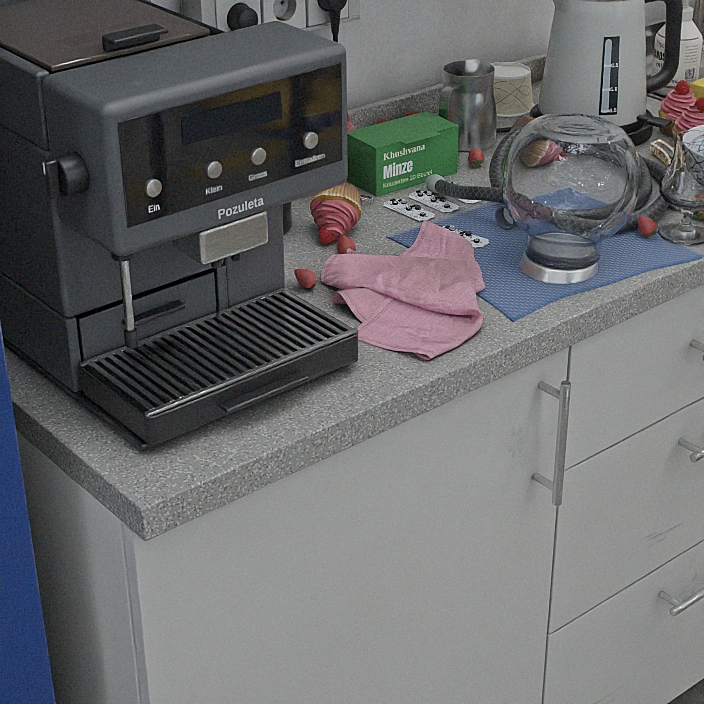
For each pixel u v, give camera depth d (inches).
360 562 62.41
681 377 73.65
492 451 65.55
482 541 67.77
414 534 64.14
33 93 51.52
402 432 60.88
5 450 51.51
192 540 55.21
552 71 80.90
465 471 64.80
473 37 88.52
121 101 48.41
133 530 52.67
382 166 74.97
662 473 76.09
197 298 59.60
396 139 75.24
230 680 59.81
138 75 50.60
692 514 79.90
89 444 55.15
